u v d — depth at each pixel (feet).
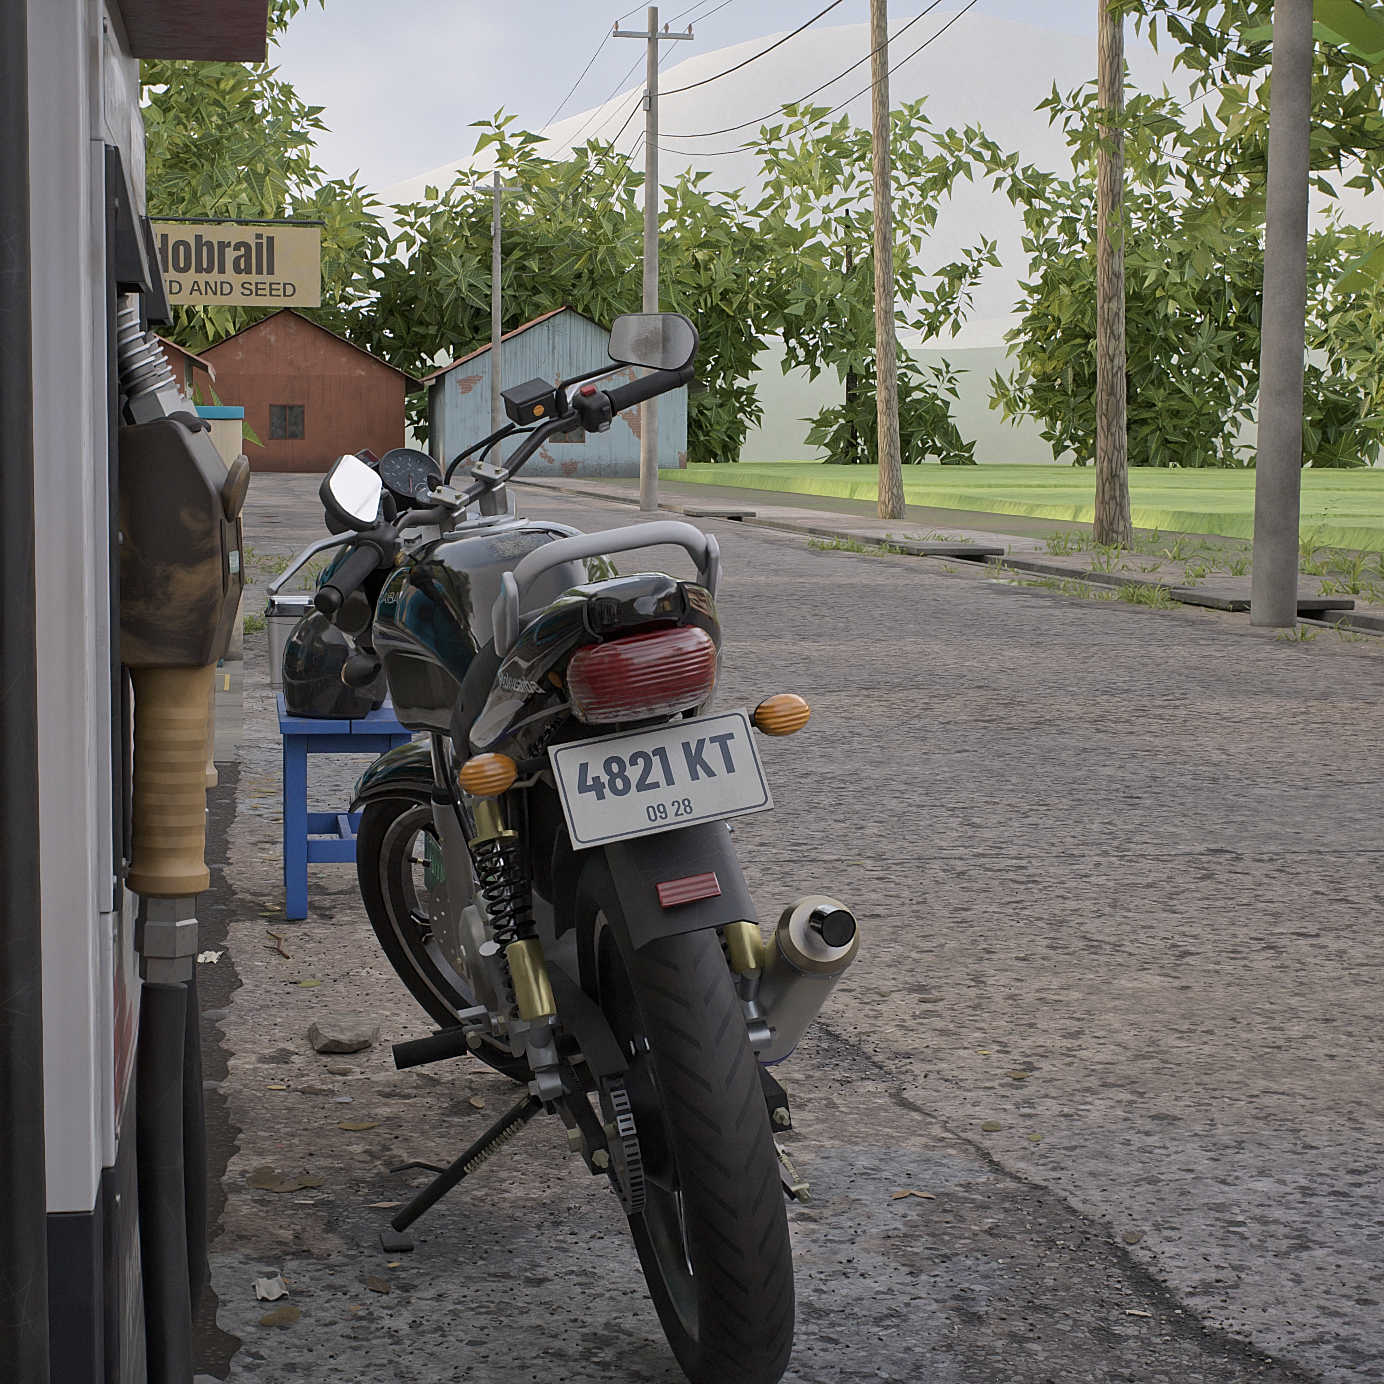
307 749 18.326
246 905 18.896
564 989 9.968
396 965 13.856
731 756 8.256
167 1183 4.948
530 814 10.117
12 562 4.042
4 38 4.005
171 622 4.787
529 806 10.112
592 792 8.163
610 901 8.828
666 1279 9.599
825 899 9.264
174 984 4.976
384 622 11.251
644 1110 9.059
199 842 4.913
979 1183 12.024
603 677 7.992
